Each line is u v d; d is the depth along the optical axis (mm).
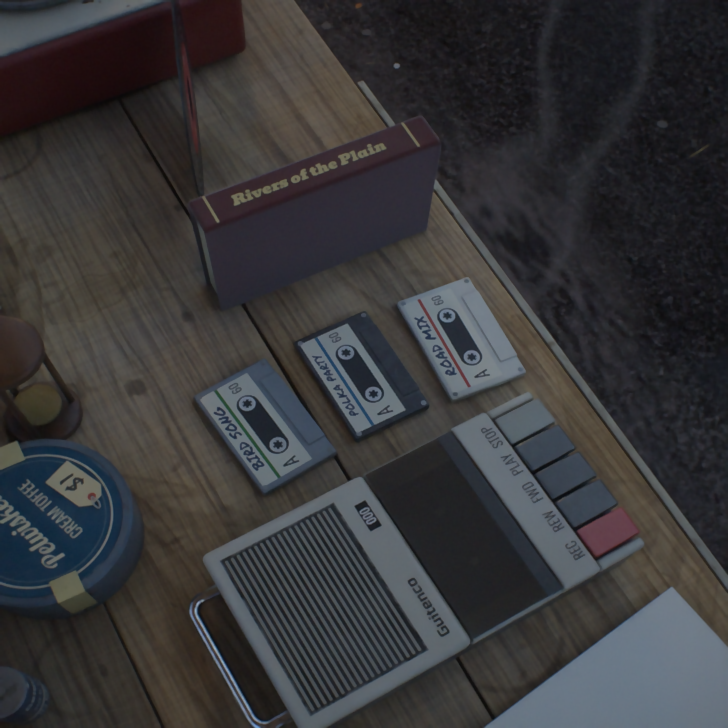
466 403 798
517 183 1812
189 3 851
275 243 770
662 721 688
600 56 1948
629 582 741
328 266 842
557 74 1925
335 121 914
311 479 767
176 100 918
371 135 751
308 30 959
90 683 698
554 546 687
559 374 812
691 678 701
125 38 850
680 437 1610
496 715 698
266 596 666
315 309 830
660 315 1705
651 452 1598
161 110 913
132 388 794
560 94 1904
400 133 752
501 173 1820
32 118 880
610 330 1690
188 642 712
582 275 1734
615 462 781
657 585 741
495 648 717
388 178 763
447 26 1967
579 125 1874
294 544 682
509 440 722
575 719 687
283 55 945
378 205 791
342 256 838
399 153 745
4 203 864
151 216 863
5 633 710
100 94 893
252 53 945
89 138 896
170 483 762
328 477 768
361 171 738
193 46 896
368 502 696
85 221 859
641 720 688
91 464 706
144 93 920
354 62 1920
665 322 1700
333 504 695
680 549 753
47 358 703
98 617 717
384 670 648
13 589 667
